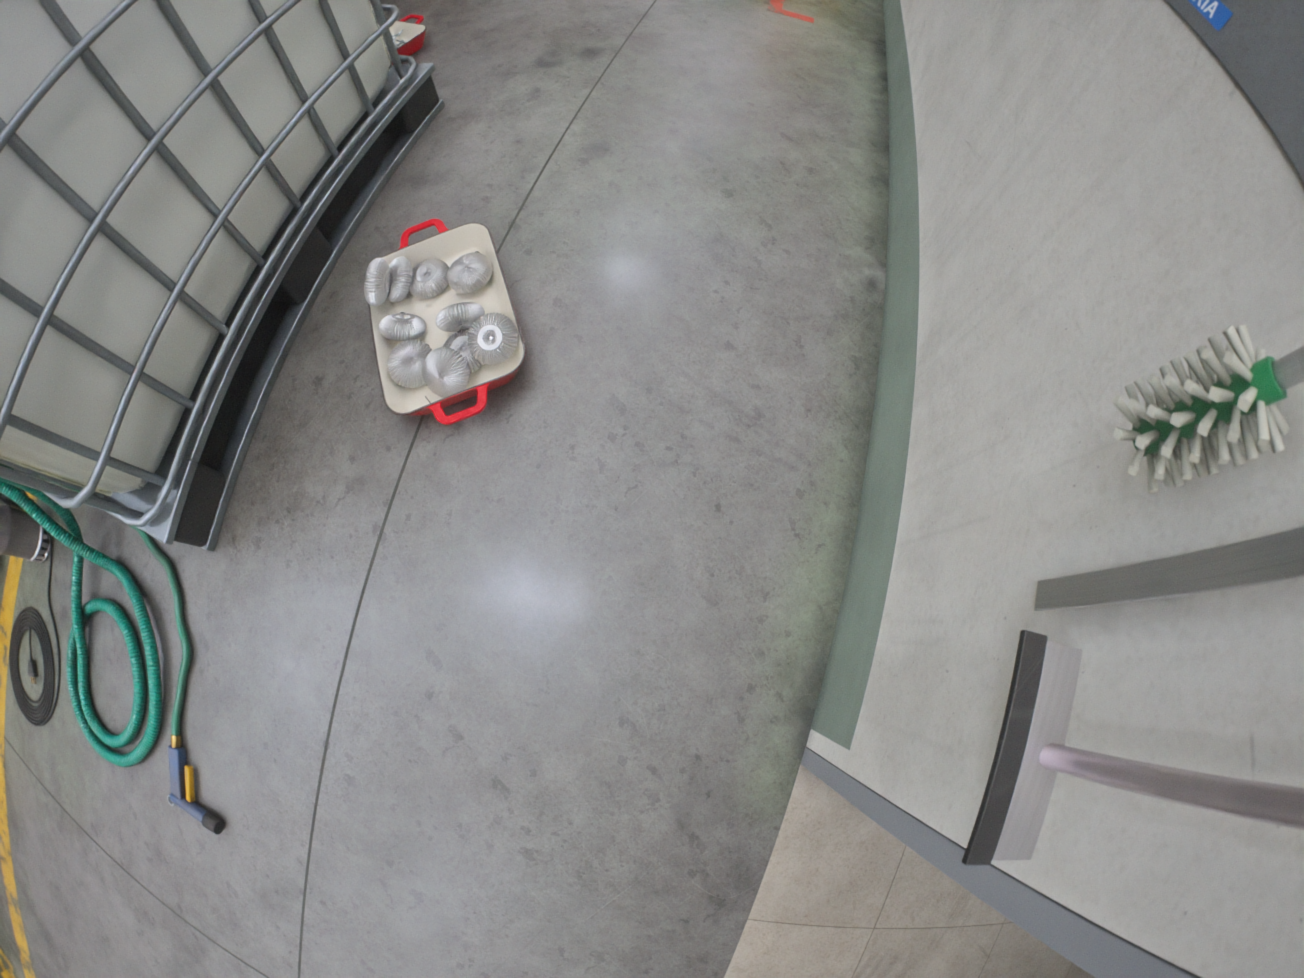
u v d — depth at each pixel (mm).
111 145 335
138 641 741
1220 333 194
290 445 838
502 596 803
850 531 845
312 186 807
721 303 923
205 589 775
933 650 506
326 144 751
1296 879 68
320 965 634
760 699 785
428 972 653
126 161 373
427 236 939
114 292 450
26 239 271
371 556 805
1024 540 399
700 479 853
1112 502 294
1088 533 316
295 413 851
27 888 524
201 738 715
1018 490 425
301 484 825
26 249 277
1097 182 319
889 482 750
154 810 667
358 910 672
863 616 717
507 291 842
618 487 845
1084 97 317
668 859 726
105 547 774
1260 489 160
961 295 611
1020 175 463
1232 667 159
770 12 1191
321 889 674
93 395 469
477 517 826
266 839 685
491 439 853
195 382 686
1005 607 403
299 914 657
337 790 720
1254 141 129
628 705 776
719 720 776
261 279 727
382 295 813
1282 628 130
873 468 831
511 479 841
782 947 692
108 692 709
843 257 962
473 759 747
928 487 620
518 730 761
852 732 630
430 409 825
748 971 680
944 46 709
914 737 484
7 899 484
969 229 601
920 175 821
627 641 797
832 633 810
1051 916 214
